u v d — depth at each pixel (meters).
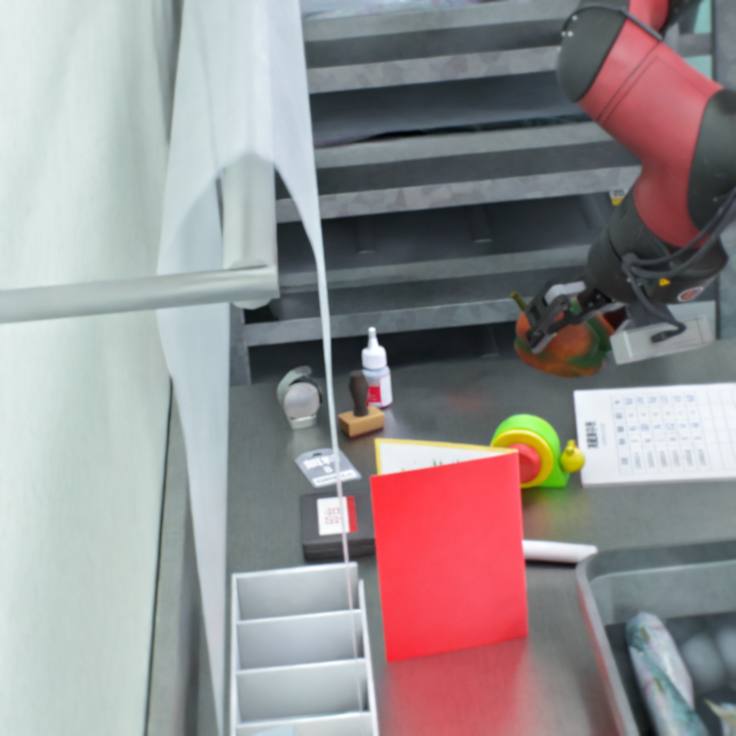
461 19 2.391
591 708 1.731
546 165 2.483
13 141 1.163
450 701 1.757
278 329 2.513
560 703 1.741
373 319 2.514
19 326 1.121
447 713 1.741
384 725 1.733
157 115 2.285
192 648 1.774
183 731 1.612
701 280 1.792
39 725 1.061
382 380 2.266
